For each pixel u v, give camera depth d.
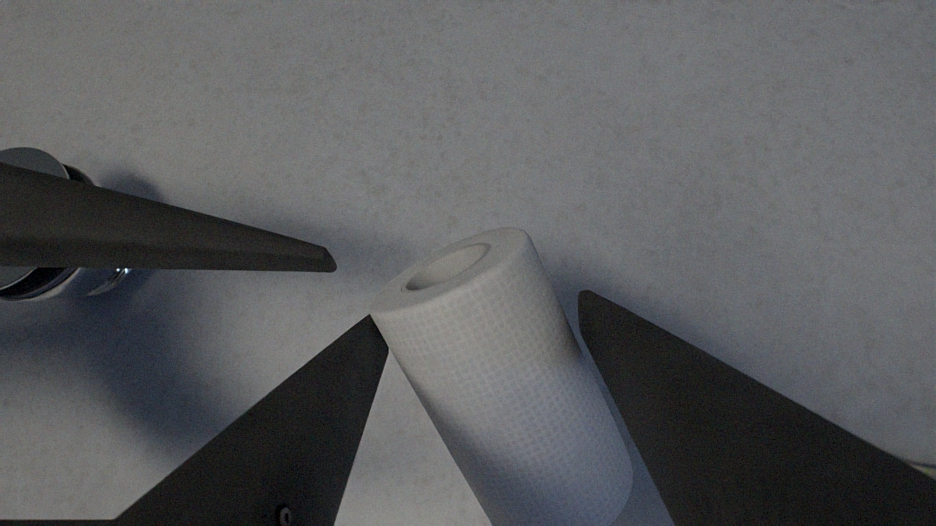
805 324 0.226
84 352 0.271
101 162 0.305
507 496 0.124
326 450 0.084
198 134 0.301
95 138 0.311
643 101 0.267
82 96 0.322
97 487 0.249
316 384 0.095
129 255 0.135
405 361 0.119
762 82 0.261
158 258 0.137
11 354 0.277
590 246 0.249
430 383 0.117
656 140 0.260
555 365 0.118
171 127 0.305
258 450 0.074
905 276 0.226
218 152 0.295
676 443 0.072
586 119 0.269
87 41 0.334
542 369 0.116
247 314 0.264
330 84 0.298
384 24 0.305
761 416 0.068
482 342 0.110
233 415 0.250
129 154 0.304
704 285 0.237
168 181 0.294
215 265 0.142
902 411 0.212
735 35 0.271
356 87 0.295
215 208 0.285
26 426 0.264
